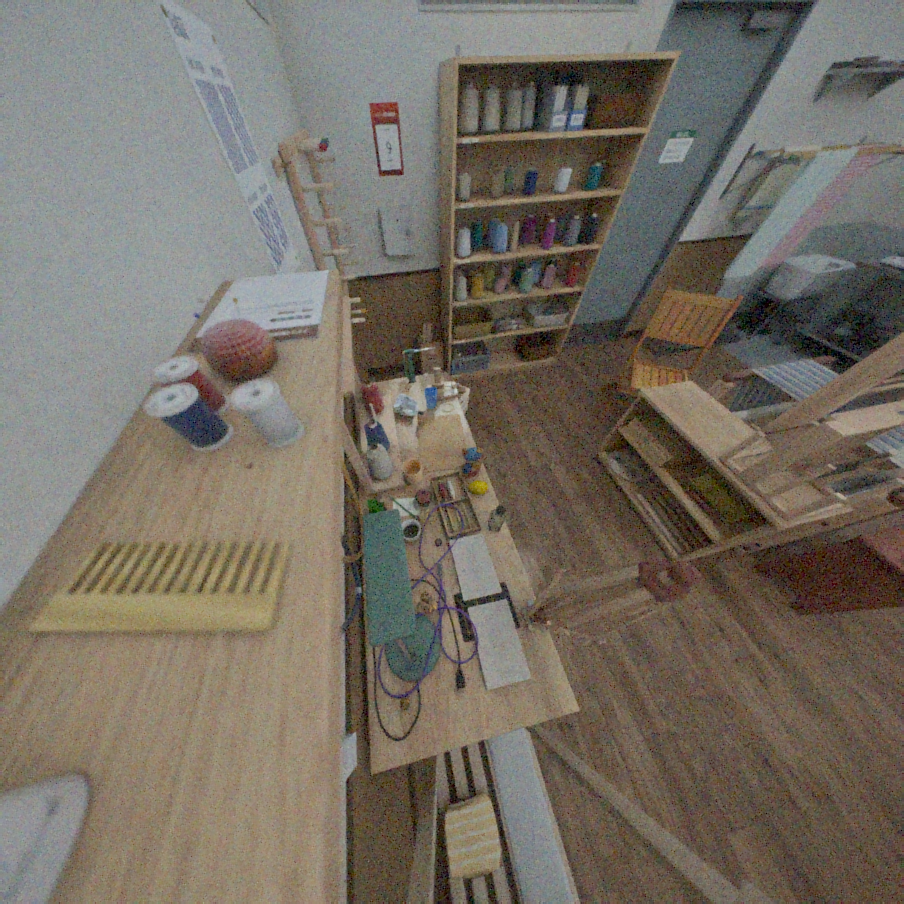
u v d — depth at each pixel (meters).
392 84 1.415
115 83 0.294
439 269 2.152
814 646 1.376
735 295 2.988
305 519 0.176
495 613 0.798
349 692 0.621
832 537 1.704
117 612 0.142
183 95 0.418
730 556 1.650
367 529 0.590
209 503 0.185
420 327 2.511
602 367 2.817
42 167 0.210
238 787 0.107
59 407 0.193
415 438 1.238
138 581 0.152
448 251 1.840
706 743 1.181
